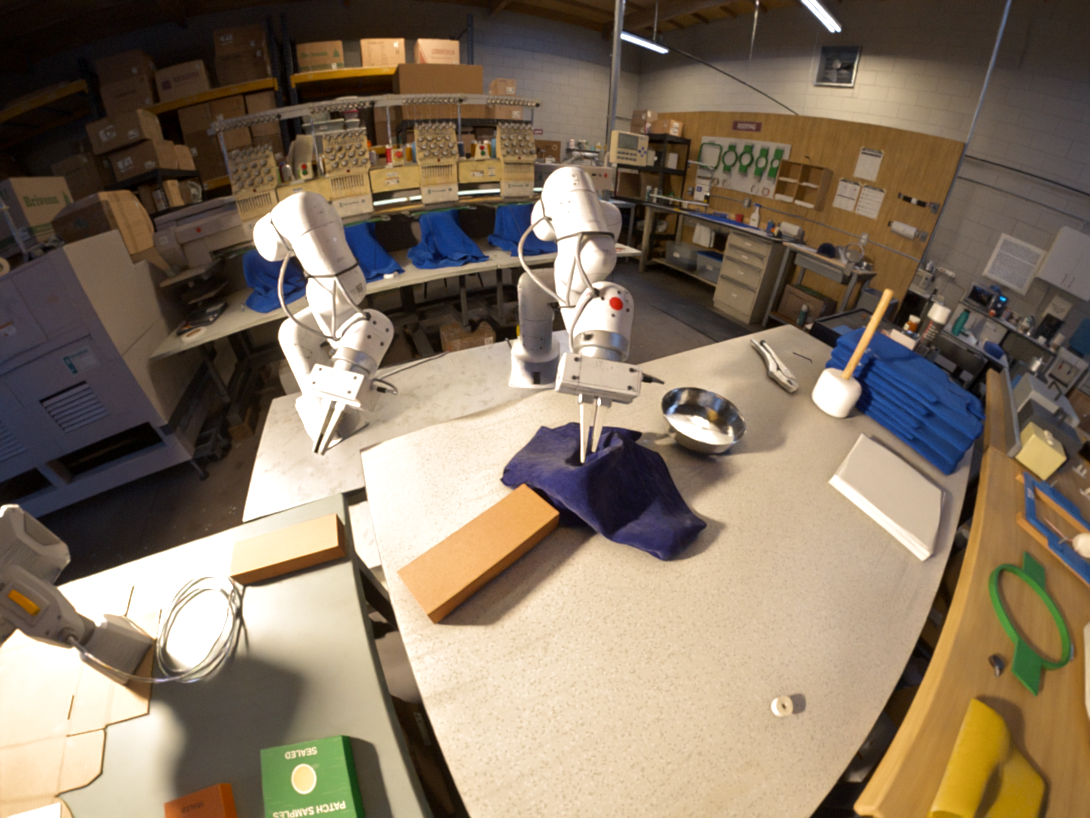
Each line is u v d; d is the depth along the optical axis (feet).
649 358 8.143
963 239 7.764
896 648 0.866
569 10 13.176
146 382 3.314
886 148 5.799
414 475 1.563
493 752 0.752
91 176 6.253
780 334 3.032
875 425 1.957
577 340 1.497
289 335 1.781
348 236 4.919
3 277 1.433
